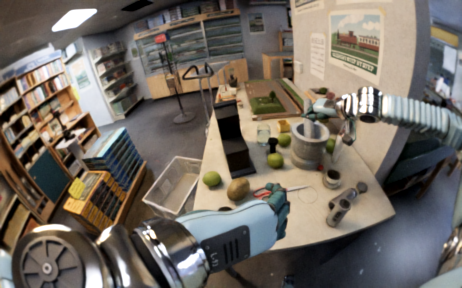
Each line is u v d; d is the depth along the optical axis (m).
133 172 1.689
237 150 0.599
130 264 0.058
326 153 0.665
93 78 2.926
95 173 1.276
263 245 0.122
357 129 0.622
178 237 0.082
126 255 0.061
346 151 0.648
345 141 0.315
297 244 0.392
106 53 2.922
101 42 2.980
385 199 0.405
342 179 0.536
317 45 0.839
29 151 1.258
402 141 0.398
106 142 1.425
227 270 0.732
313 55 0.932
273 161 0.620
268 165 0.672
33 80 1.199
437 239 0.419
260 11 3.214
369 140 0.538
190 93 4.229
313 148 0.537
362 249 0.813
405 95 0.304
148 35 3.247
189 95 4.125
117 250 0.061
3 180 0.668
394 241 0.721
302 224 0.440
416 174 0.782
